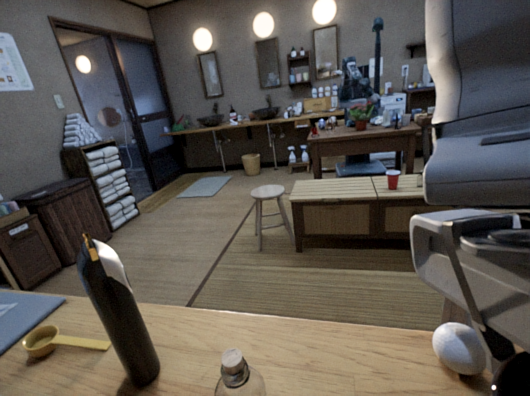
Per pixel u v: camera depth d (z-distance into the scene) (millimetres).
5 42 2165
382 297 1460
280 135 3892
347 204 1720
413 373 259
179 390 277
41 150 2405
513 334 171
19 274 1922
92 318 396
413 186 1700
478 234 198
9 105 2180
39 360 339
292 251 1997
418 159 3538
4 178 2132
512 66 141
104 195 2695
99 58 5213
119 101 5471
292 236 2043
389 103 3054
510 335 174
